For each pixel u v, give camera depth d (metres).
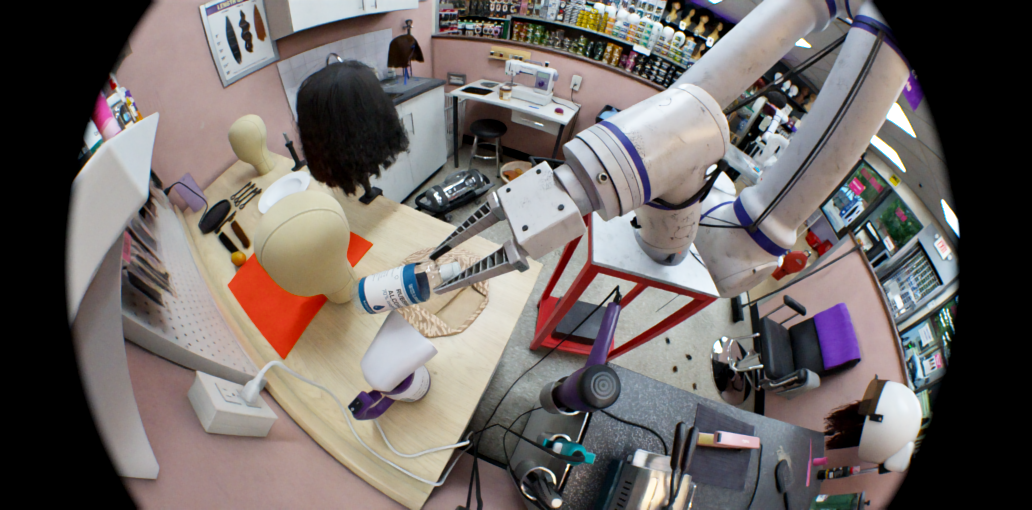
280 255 0.279
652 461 0.368
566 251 1.034
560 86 1.695
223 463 0.089
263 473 0.126
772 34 0.129
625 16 2.052
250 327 0.412
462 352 0.488
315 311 0.475
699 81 0.237
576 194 0.225
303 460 0.209
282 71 0.766
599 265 0.629
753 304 1.724
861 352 0.482
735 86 0.212
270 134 0.923
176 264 0.243
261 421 0.181
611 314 0.486
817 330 0.814
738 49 0.176
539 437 0.526
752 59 0.171
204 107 0.459
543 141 2.169
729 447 0.407
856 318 0.589
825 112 0.134
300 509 0.121
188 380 0.125
